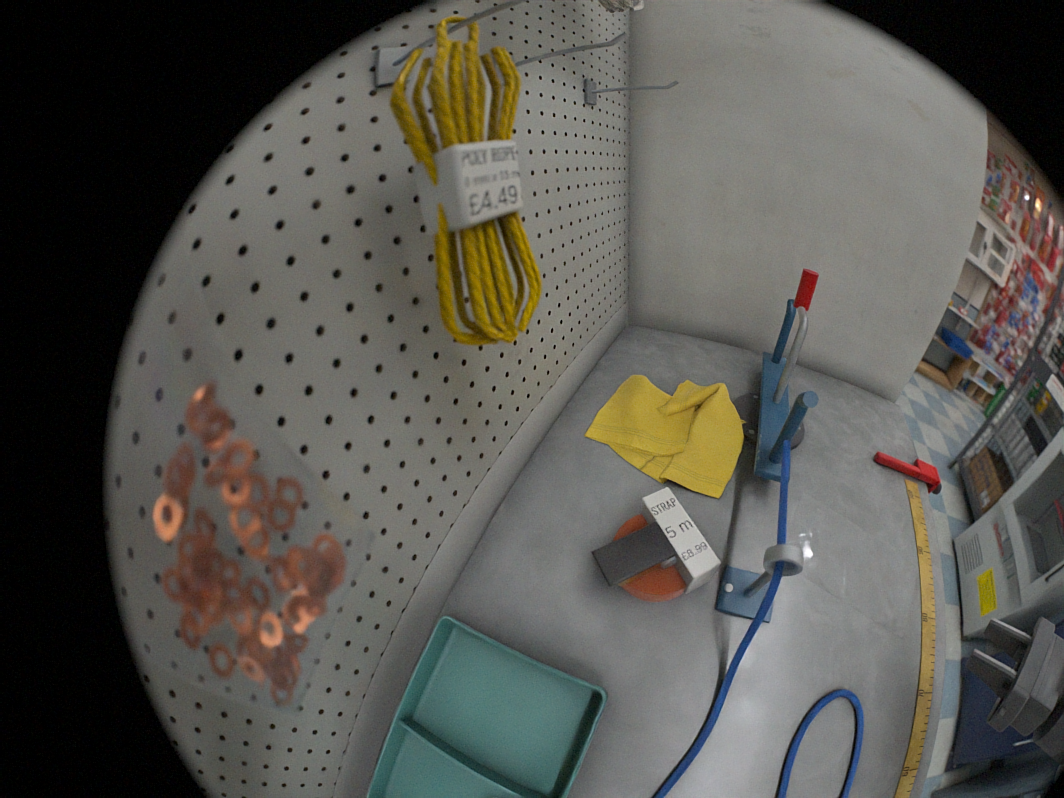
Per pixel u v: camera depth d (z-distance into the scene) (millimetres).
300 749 96
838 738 207
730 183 347
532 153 191
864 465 409
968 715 568
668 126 287
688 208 409
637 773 208
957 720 630
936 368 2247
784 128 229
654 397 461
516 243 158
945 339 1876
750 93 192
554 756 212
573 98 174
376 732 195
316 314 106
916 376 2190
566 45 95
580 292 403
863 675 242
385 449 194
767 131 245
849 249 353
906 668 235
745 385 506
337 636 163
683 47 136
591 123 228
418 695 226
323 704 137
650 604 304
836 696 229
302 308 95
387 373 176
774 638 278
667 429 435
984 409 2001
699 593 310
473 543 340
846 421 465
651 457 409
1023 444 804
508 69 56
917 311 364
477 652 266
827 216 326
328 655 152
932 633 251
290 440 115
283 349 93
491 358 283
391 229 124
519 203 135
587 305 438
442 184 93
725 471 396
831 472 400
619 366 530
